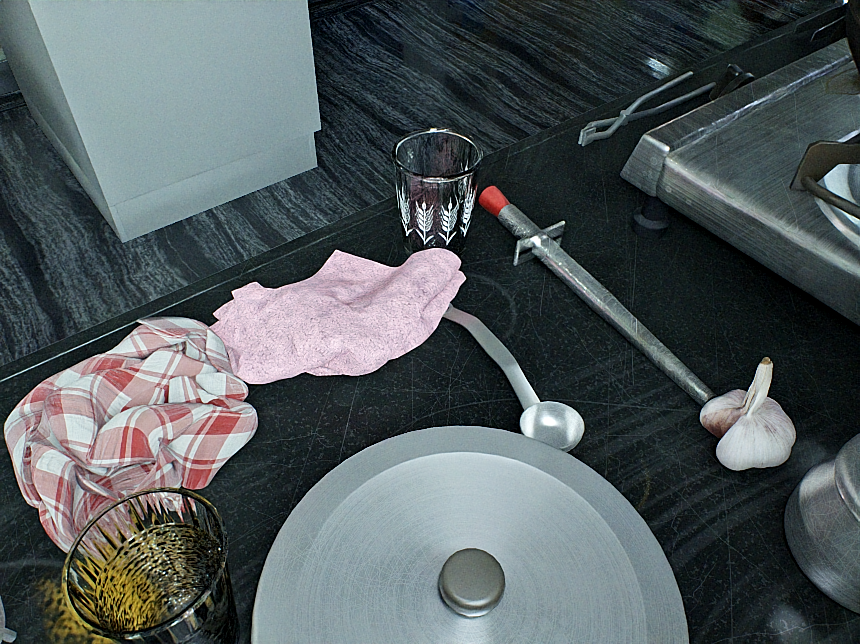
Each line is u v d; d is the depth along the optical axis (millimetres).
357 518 360
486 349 503
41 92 1837
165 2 1566
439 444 391
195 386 473
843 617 402
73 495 423
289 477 458
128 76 1612
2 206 1952
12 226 1896
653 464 469
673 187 555
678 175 546
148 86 1653
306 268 592
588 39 2691
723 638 393
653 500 451
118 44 1558
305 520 359
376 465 381
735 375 521
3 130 2207
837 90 616
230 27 1690
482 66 2536
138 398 471
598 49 2637
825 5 2929
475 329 519
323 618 326
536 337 544
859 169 535
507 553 348
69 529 402
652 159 570
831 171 528
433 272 540
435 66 2530
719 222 534
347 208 1971
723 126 577
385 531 355
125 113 1658
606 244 619
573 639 321
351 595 333
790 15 2859
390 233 625
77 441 422
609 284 585
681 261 606
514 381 488
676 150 552
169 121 1736
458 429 398
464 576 313
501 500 368
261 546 426
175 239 1870
